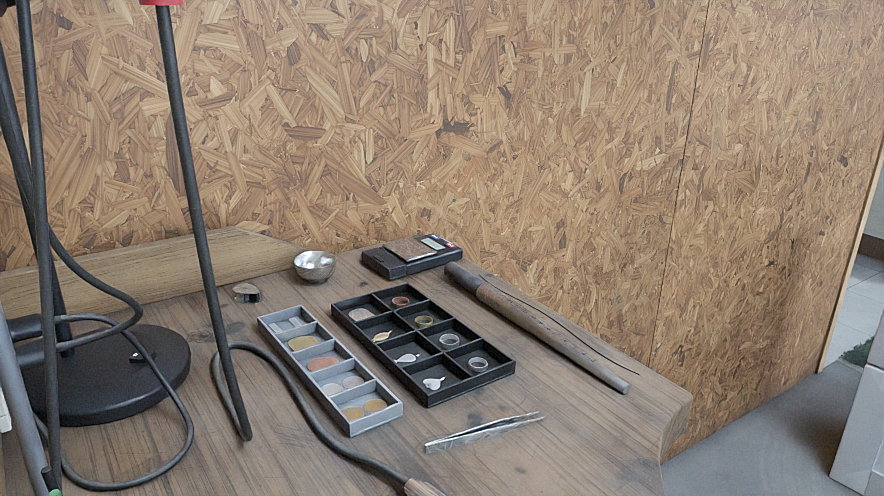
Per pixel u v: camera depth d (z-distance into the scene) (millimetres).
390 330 751
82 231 787
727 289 1730
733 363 1900
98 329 712
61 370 629
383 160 993
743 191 1608
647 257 1472
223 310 794
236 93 835
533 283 1283
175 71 386
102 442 574
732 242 1662
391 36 930
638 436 591
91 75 737
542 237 1252
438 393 625
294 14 842
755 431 2000
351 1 879
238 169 871
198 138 827
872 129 1895
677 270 1561
